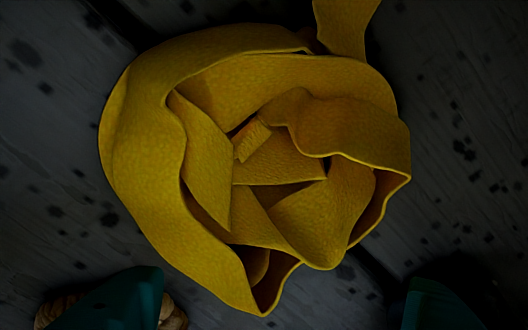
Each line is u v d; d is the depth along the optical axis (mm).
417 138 172
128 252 174
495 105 171
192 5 138
